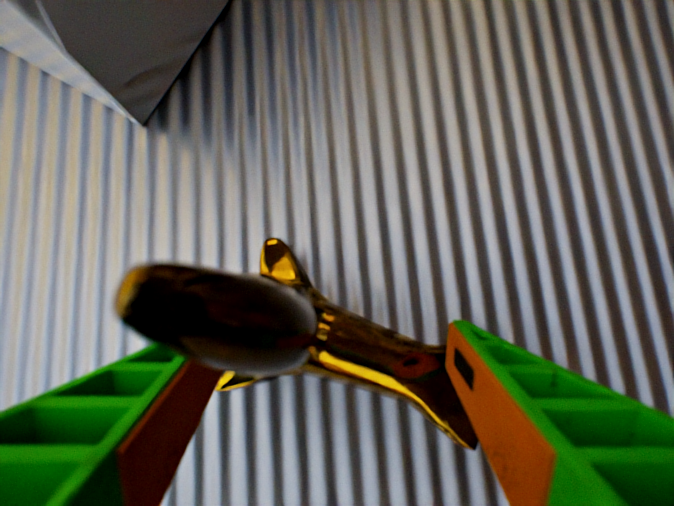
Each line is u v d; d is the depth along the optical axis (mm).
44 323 134
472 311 133
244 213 141
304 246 138
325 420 127
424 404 123
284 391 129
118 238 139
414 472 124
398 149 145
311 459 125
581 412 75
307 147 145
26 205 142
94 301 135
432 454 125
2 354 132
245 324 51
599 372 129
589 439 77
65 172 144
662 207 140
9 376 131
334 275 136
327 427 127
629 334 131
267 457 125
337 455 125
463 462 124
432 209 140
